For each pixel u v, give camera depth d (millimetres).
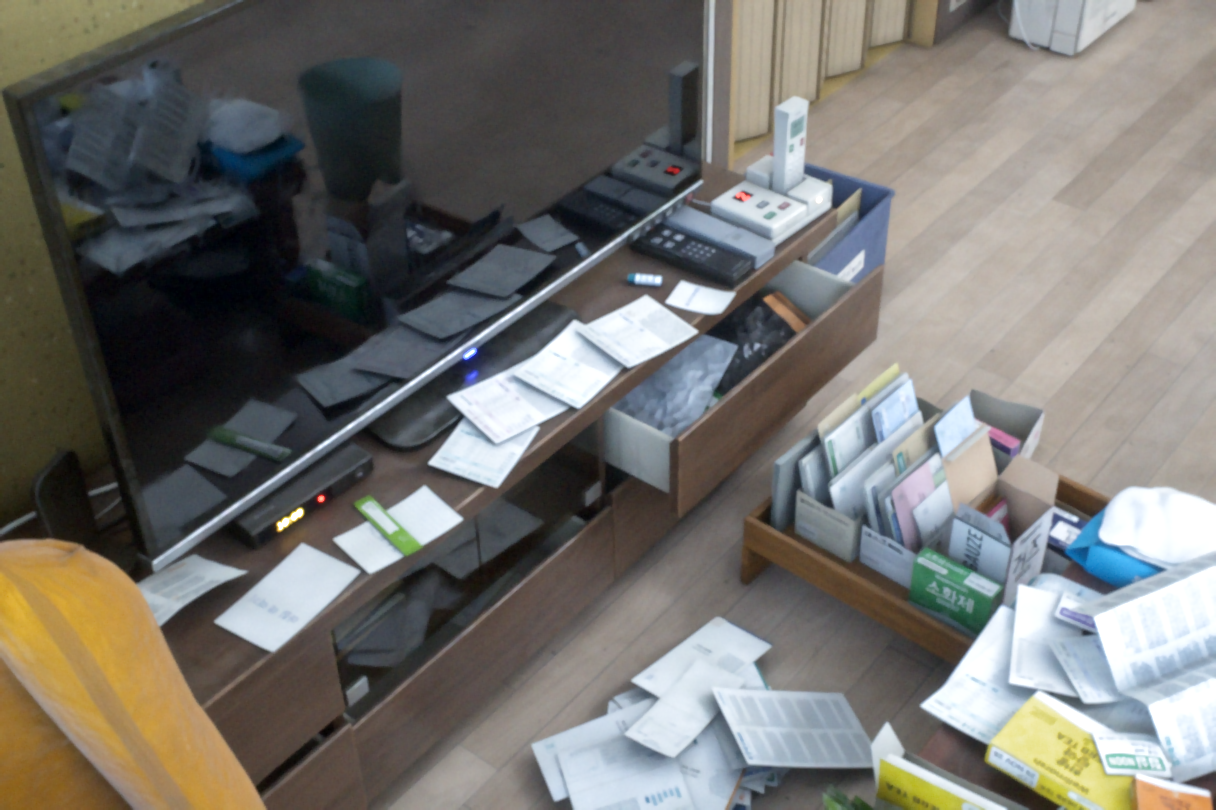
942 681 2200
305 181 1697
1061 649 1769
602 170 2142
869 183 2892
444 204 1900
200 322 1654
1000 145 3393
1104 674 1751
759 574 2374
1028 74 3653
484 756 2115
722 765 2034
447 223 1919
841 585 2199
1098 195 3220
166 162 1535
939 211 3185
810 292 2442
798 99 2299
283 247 1709
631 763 2045
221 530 1851
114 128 1471
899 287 2973
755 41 3278
